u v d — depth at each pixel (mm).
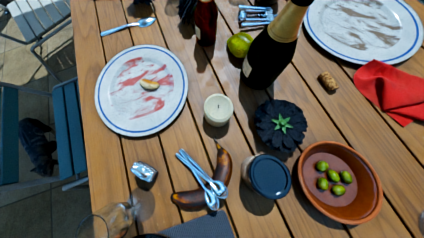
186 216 429
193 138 493
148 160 489
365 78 478
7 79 1620
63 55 1632
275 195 342
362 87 476
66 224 1115
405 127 433
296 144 418
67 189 799
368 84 470
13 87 819
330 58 522
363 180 392
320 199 399
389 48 496
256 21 606
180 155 482
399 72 472
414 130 428
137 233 433
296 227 392
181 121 516
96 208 463
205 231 410
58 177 797
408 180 395
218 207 384
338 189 389
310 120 468
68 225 1111
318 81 503
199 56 587
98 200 469
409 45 489
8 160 675
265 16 591
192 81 557
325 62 520
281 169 357
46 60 1638
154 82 555
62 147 845
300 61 532
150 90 561
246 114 497
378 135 435
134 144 510
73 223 1111
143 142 509
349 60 496
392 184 397
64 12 1194
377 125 443
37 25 1184
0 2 1880
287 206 408
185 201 416
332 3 583
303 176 417
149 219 437
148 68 592
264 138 426
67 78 1529
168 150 491
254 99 509
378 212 355
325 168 407
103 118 536
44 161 1013
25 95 1525
